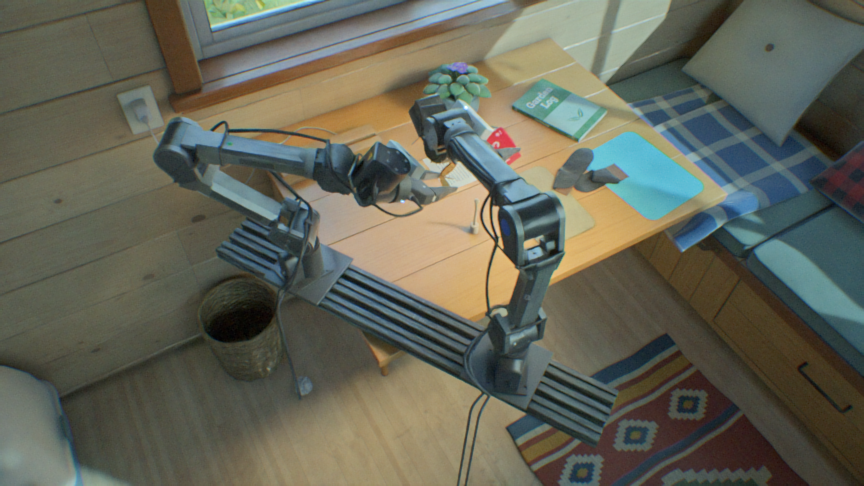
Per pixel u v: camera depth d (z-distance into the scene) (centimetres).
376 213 158.5
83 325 190.8
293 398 209.2
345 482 193.3
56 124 144.8
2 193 149.7
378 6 176.1
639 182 167.0
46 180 152.9
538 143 175.1
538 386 128.2
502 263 150.3
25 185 151.2
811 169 211.0
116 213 169.3
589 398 129.4
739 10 226.1
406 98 185.2
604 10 209.7
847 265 188.2
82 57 137.6
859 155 197.5
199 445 199.1
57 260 170.2
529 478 195.4
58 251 168.4
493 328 118.1
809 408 196.4
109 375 211.8
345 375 214.6
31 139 144.3
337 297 139.8
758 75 216.9
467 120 116.4
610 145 175.2
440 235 154.9
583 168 169.3
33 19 127.9
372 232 154.9
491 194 101.6
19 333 181.3
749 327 205.5
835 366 179.6
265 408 206.9
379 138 169.5
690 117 224.6
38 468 166.2
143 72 146.6
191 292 204.1
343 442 200.7
